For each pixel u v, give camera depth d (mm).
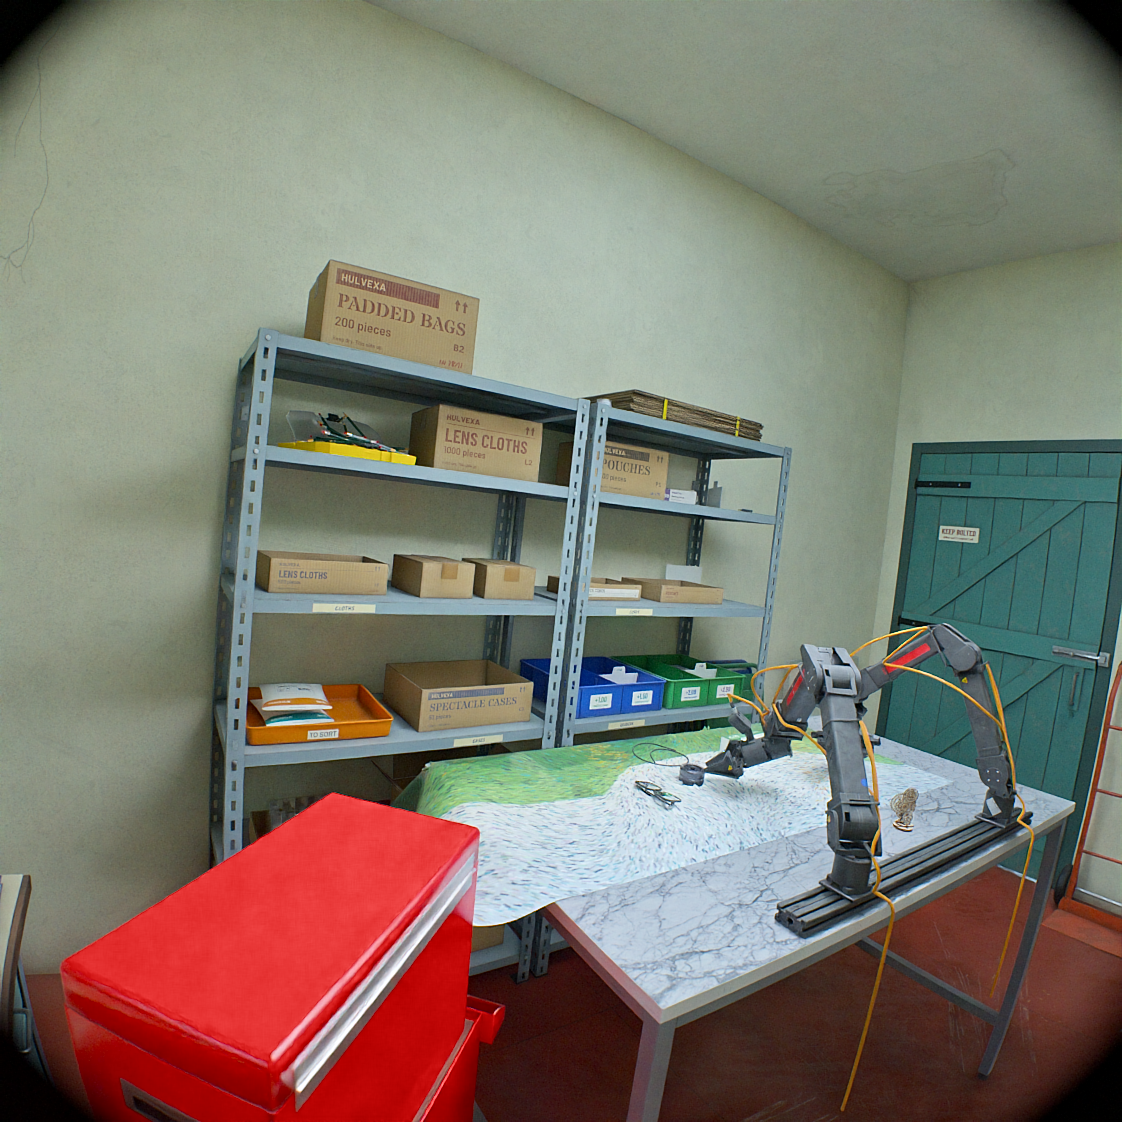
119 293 1586
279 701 1627
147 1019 461
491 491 2219
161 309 1647
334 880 698
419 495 2099
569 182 2288
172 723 1759
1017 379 3023
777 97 2125
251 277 1762
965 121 2057
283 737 1543
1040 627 2875
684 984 804
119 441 1627
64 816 1614
